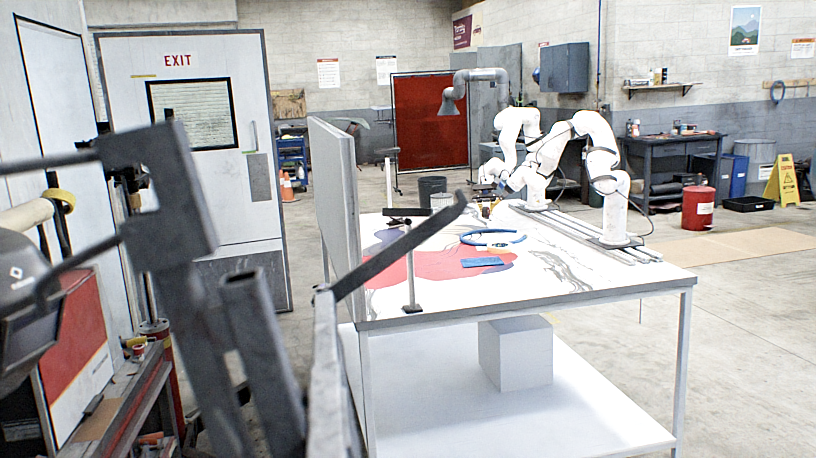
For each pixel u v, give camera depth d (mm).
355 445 598
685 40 7134
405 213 1910
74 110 3877
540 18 8682
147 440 1902
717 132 6870
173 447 1938
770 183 7078
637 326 3928
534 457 2277
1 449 1282
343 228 1932
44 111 3838
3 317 933
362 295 1909
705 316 4024
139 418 1577
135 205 2396
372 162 12922
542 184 2652
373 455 2062
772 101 7548
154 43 3836
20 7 2824
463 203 957
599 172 2412
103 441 1399
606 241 2525
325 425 572
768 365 3322
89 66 3849
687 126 7274
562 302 2079
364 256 2667
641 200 6918
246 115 4119
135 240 502
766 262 5049
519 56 9459
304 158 9668
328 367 689
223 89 11858
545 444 2353
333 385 645
